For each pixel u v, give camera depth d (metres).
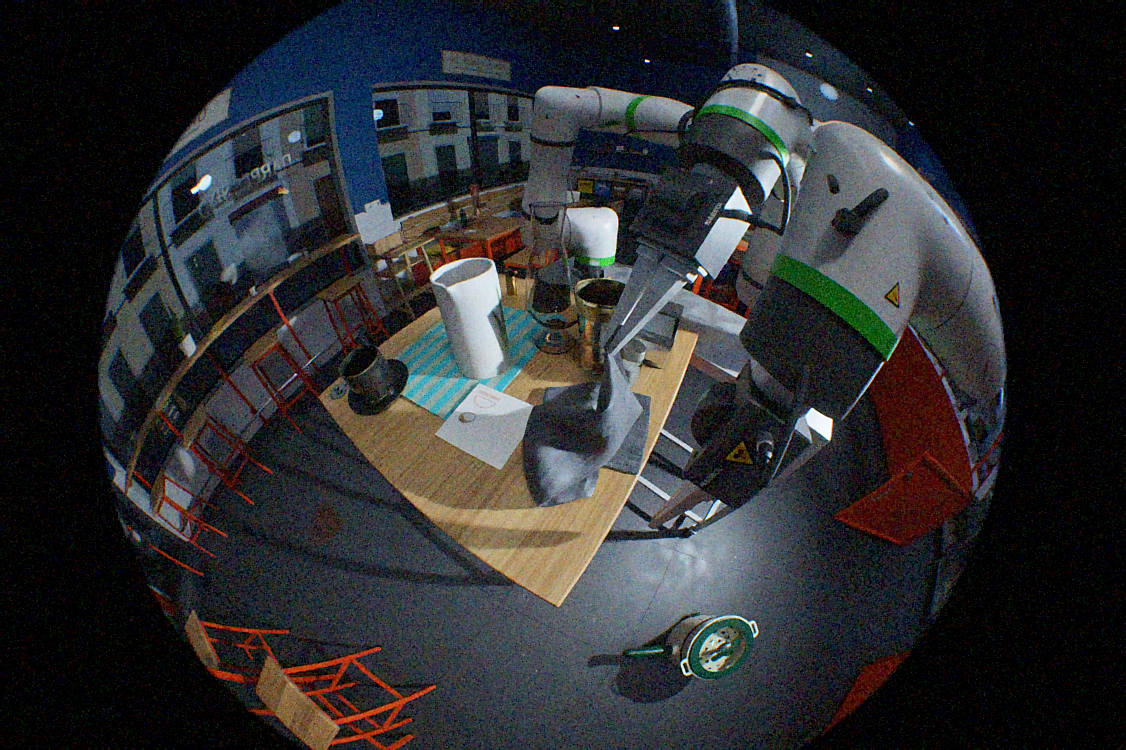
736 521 1.178
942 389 0.552
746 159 0.135
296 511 1.169
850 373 0.089
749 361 0.191
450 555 1.133
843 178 0.052
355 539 1.126
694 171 0.181
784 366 0.117
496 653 0.800
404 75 1.088
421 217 2.382
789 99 0.074
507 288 0.675
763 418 0.138
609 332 0.283
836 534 0.952
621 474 0.360
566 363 0.509
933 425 0.623
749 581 0.933
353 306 2.222
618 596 0.993
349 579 0.959
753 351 0.137
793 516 1.123
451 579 1.048
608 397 0.266
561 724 0.509
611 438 0.302
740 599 0.876
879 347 0.073
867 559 0.723
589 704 0.596
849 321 0.080
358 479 1.383
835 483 1.193
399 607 0.909
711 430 0.183
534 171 0.524
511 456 0.383
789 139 0.112
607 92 0.327
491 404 0.441
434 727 0.418
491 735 0.434
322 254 1.466
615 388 0.270
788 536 1.049
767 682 0.449
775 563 0.962
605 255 0.810
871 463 1.206
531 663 0.770
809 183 0.077
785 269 0.110
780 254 0.115
